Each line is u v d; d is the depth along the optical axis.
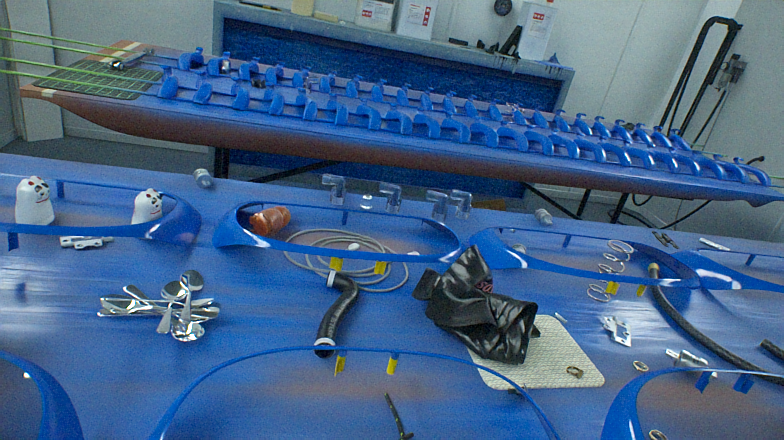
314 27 2.546
